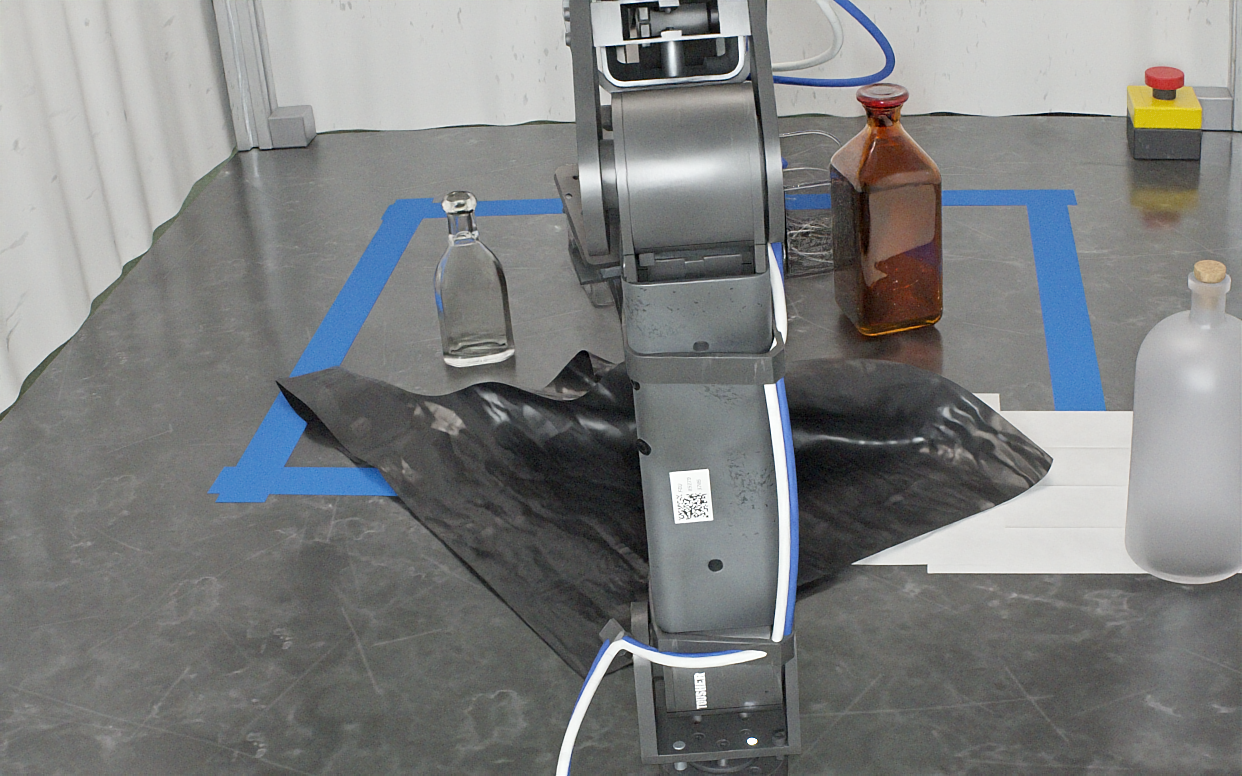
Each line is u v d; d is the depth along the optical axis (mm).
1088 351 1363
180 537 1250
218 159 1911
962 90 1828
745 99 694
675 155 688
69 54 1550
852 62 1826
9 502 1316
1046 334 1393
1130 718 983
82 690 1100
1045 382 1327
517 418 1315
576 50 704
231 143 1946
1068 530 1153
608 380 1179
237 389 1439
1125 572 1105
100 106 1622
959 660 1048
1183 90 1706
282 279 1622
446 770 1006
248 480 1309
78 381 1483
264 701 1076
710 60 814
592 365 1309
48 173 1515
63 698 1095
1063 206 1609
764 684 858
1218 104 1738
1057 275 1484
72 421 1420
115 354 1521
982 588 1108
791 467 775
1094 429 1260
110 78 1627
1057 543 1141
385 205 1754
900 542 1152
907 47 1813
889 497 1204
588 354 1345
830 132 1820
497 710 1050
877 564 1142
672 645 841
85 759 1039
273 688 1087
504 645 1105
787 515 784
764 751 874
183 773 1022
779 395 758
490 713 1048
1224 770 935
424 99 1923
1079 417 1277
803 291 1498
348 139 1936
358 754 1025
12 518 1295
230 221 1761
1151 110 1670
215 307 1584
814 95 1864
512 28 1871
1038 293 1458
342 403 1362
